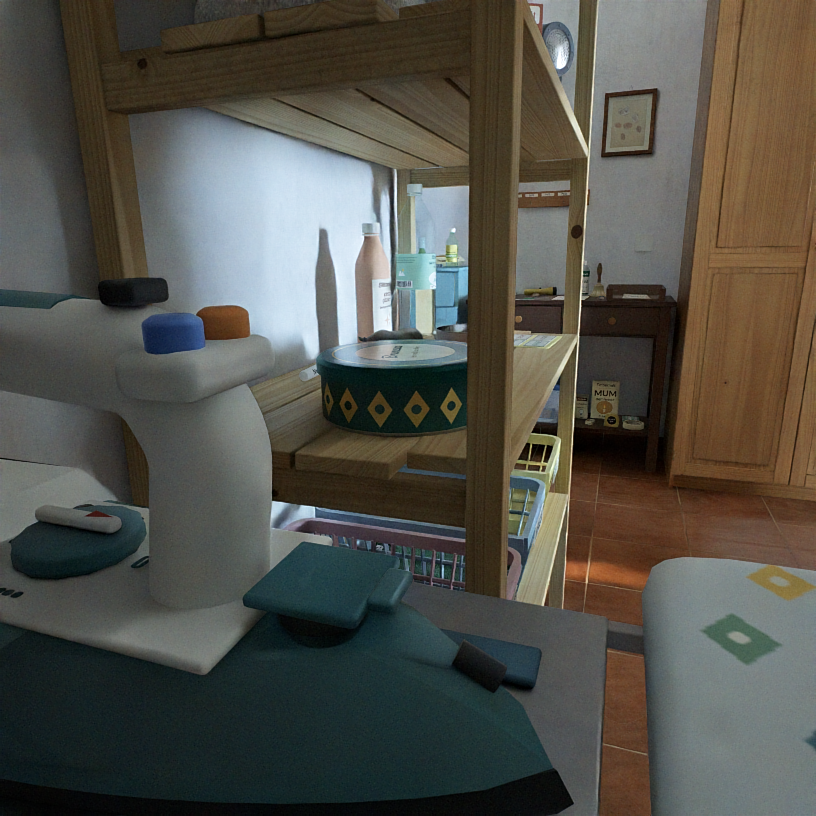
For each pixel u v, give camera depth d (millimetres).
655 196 2850
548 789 162
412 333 1010
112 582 184
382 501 574
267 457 173
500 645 247
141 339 159
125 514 209
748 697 208
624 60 2752
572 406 1367
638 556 2085
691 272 2411
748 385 2430
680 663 225
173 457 158
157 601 173
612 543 2179
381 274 1077
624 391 3124
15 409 555
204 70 523
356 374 619
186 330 150
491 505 531
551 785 162
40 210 564
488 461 521
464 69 457
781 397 2404
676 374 2678
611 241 2964
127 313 164
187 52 524
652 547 2145
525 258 3122
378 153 1121
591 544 2175
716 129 2245
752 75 2169
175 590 169
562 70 1091
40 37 552
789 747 187
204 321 167
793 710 202
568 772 191
